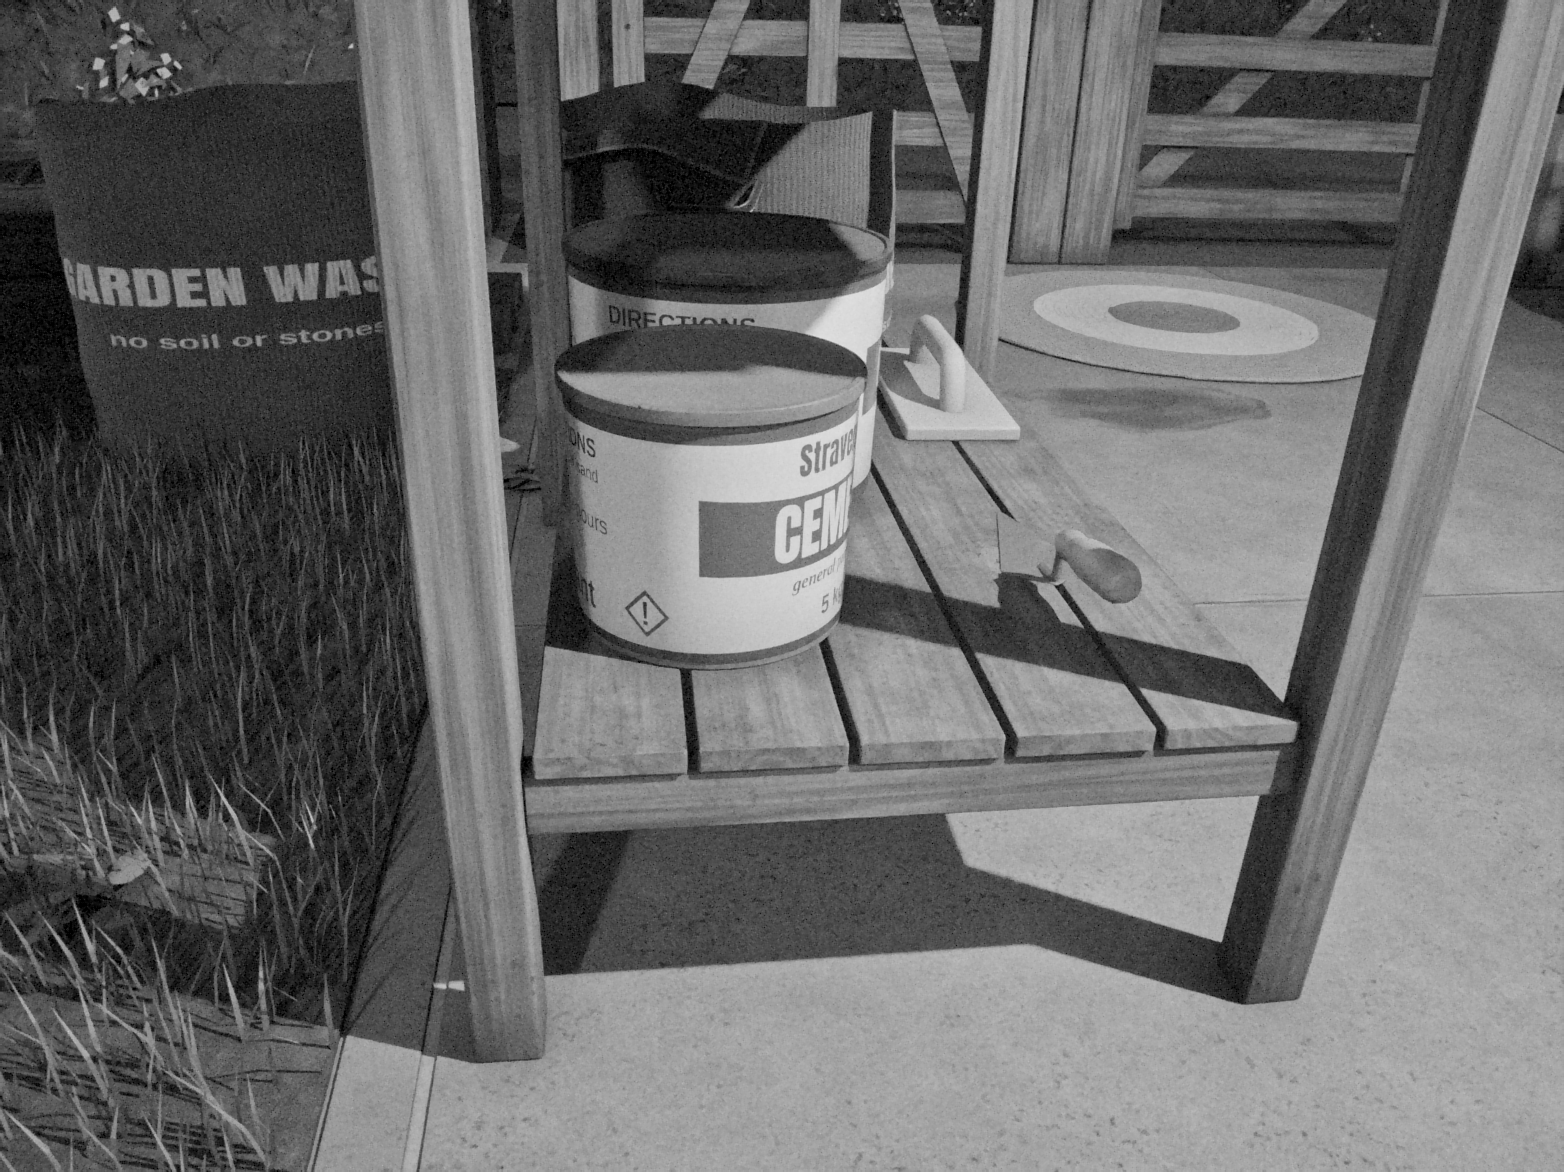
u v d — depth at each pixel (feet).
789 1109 2.398
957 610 2.743
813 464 2.345
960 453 3.739
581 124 5.662
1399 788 3.436
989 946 2.828
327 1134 2.306
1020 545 3.064
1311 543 4.985
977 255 4.625
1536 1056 2.551
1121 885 3.033
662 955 2.773
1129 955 2.811
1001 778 2.341
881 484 3.466
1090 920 2.916
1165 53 9.698
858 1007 2.647
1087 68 9.301
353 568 4.500
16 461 5.388
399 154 1.681
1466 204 1.898
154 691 3.694
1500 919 2.943
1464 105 1.860
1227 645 2.629
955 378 3.840
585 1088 2.429
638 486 2.307
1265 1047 2.567
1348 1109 2.422
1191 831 3.237
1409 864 3.129
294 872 2.970
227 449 5.101
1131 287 9.119
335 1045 2.484
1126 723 2.337
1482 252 1.938
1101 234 9.905
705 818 2.299
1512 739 3.680
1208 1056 2.543
